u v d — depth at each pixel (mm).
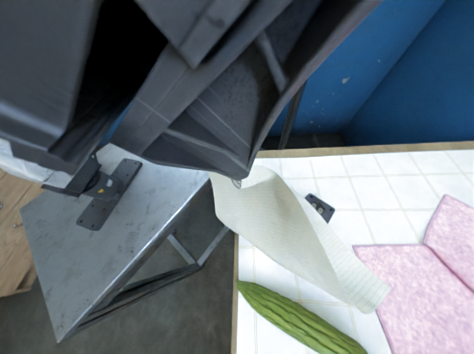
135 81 54
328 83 941
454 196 253
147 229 312
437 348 175
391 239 234
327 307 205
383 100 905
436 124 651
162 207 333
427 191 262
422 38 695
